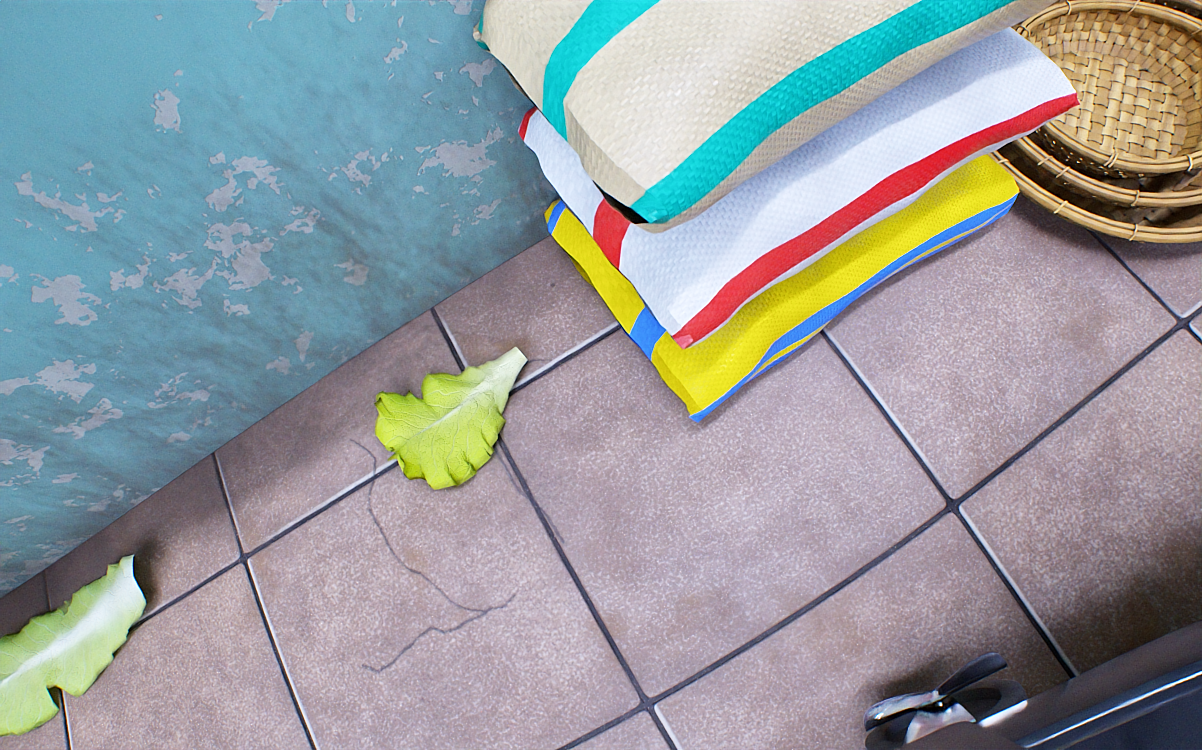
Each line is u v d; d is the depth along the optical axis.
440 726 0.502
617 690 0.488
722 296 0.384
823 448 0.524
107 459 0.556
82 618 0.590
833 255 0.472
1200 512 0.435
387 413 0.583
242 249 0.459
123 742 0.546
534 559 0.540
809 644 0.471
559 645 0.510
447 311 0.643
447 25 0.398
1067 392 0.493
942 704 0.375
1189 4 0.546
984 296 0.539
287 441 0.630
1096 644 0.421
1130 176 0.518
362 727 0.513
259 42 0.338
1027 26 0.569
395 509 0.581
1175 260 0.510
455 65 0.428
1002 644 0.437
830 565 0.489
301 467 0.616
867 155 0.365
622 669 0.493
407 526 0.572
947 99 0.362
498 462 0.577
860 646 0.462
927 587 0.466
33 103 0.292
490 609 0.528
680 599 0.504
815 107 0.295
